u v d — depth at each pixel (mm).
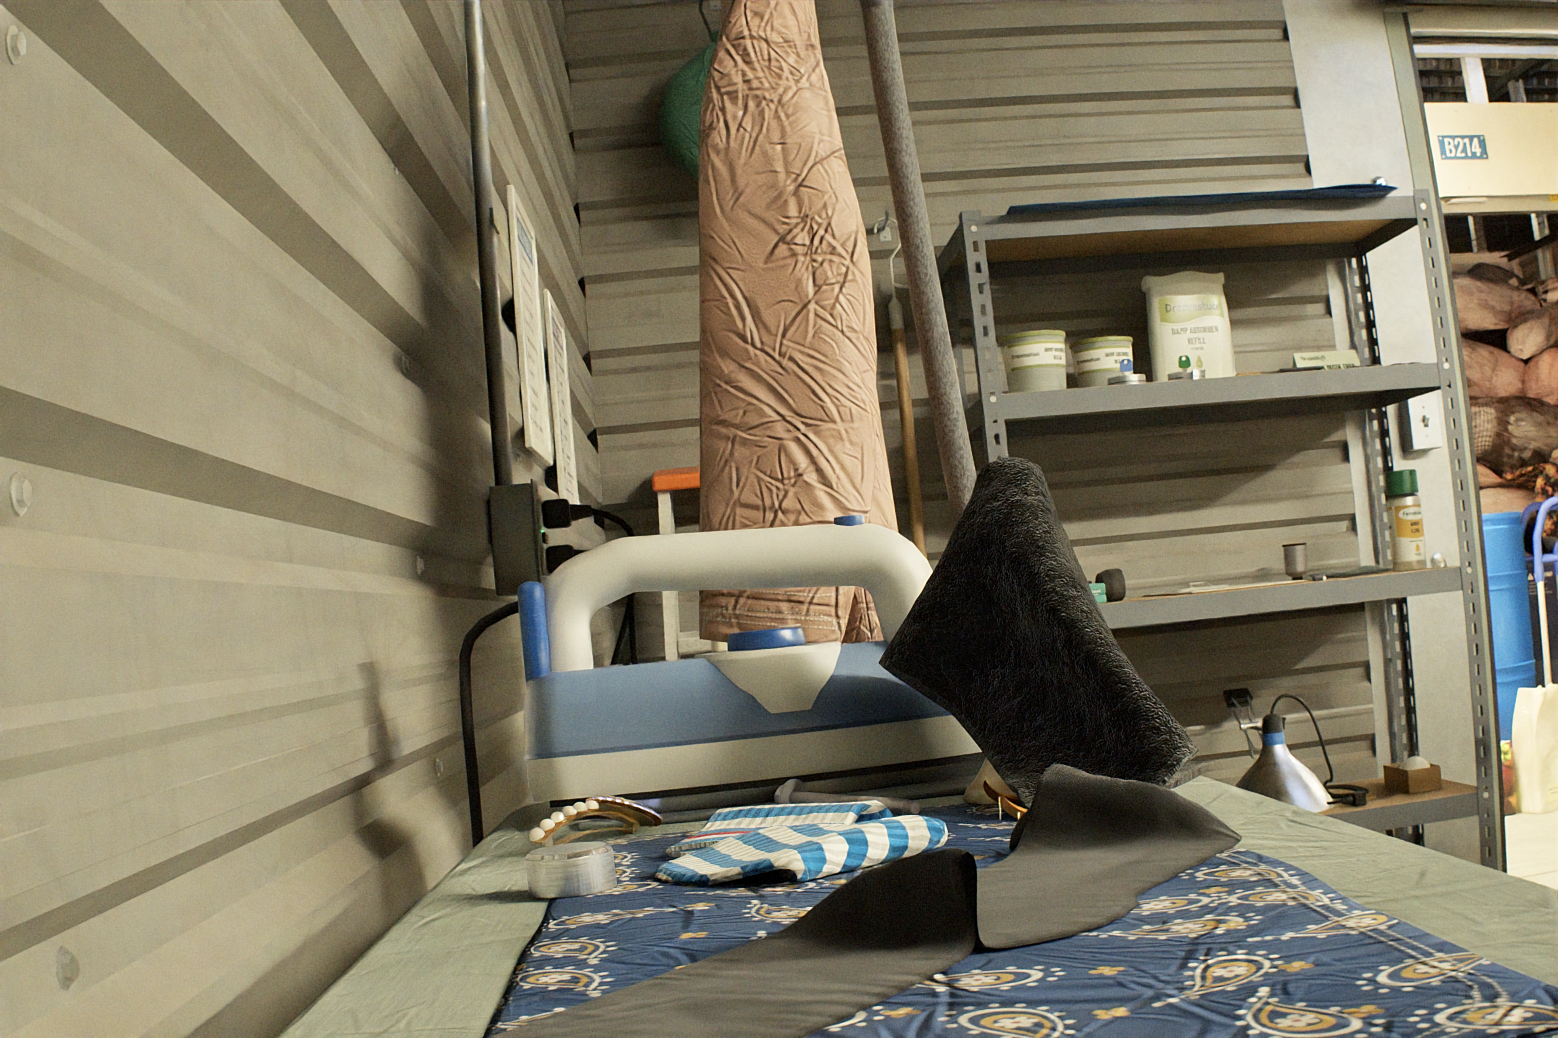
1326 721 3367
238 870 716
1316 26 3429
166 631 597
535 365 2101
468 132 1750
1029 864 605
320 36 1003
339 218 978
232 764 665
